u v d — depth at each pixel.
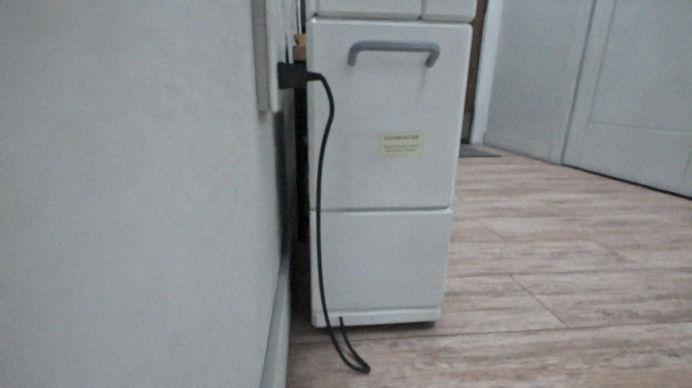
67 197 0.071
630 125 1.536
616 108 1.604
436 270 0.519
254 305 0.298
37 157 0.063
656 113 1.420
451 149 0.464
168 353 0.119
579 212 1.141
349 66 0.420
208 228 0.168
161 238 0.115
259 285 0.329
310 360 0.488
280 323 0.409
